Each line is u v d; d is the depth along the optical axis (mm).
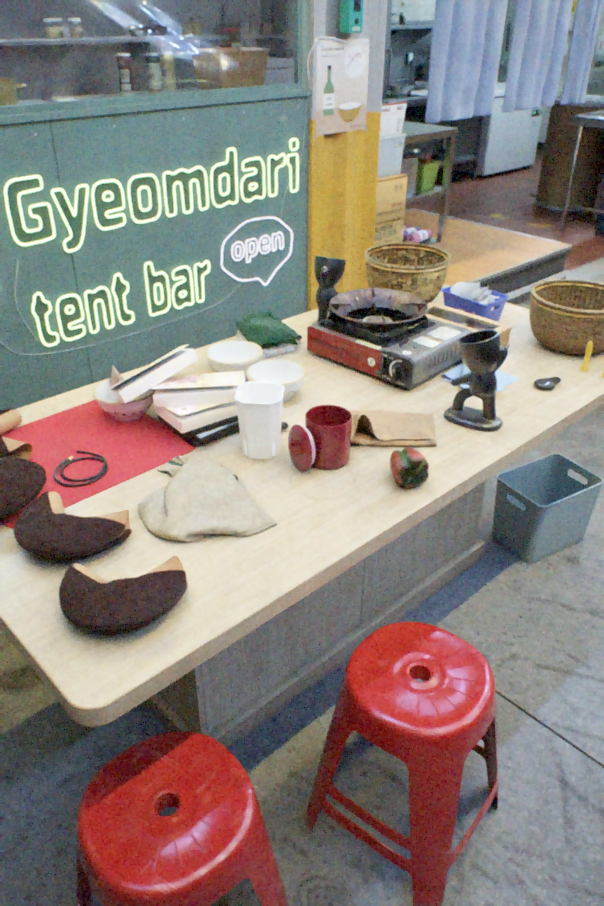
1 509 1354
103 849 1152
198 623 1172
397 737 1356
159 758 1292
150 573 1196
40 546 1260
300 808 1698
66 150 2298
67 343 2561
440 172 8175
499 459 1607
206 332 2973
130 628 1161
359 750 1831
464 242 4828
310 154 2975
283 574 1273
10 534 1365
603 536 2576
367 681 1442
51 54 5013
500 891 1541
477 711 1380
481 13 3525
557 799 1721
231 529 1353
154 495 1445
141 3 5298
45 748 1831
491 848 1620
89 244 2474
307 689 1992
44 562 1297
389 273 2269
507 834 1648
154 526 1365
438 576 2287
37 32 4889
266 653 1822
